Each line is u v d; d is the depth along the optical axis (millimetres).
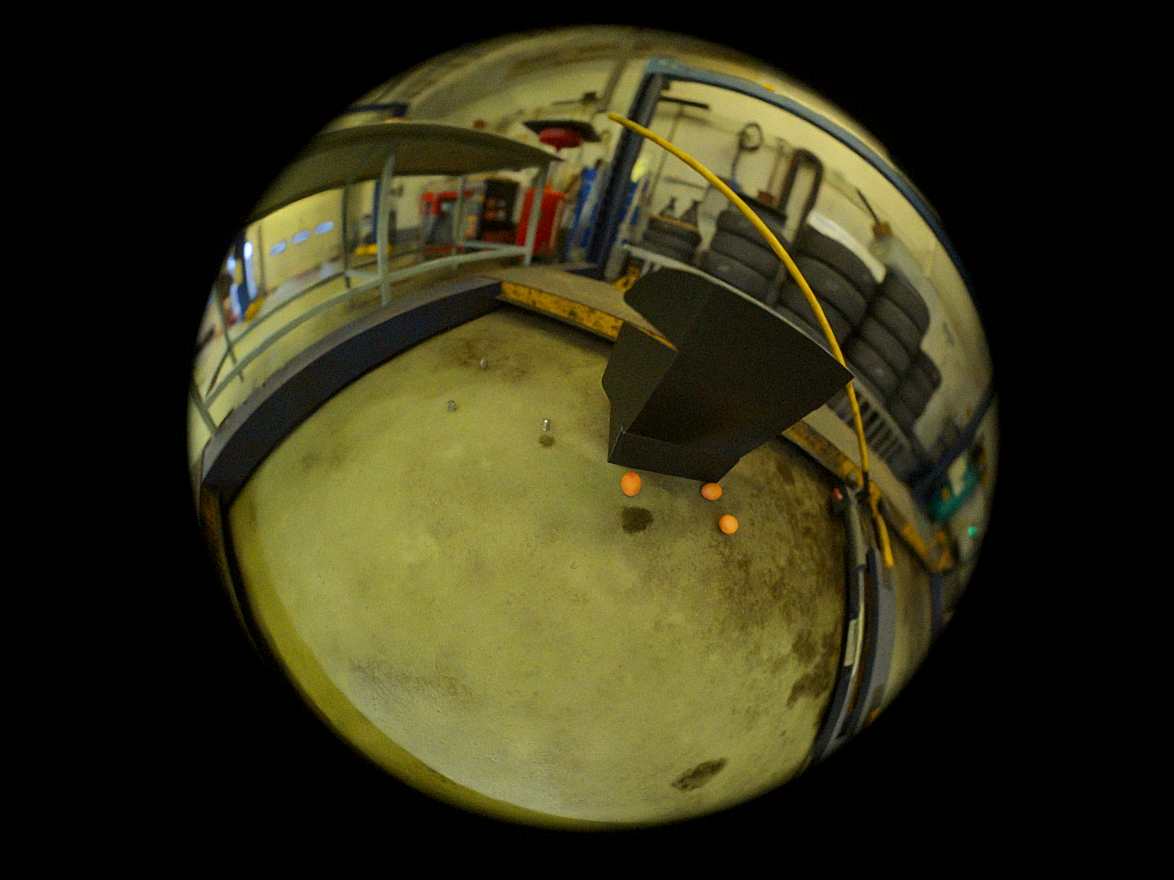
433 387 633
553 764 107
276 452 283
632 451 560
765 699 198
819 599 388
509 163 870
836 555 504
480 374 720
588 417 695
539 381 758
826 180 632
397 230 3171
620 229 1770
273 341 257
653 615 364
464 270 1616
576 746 148
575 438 630
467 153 586
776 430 412
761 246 1148
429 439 514
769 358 276
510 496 479
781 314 1425
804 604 382
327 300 422
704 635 338
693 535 505
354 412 487
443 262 829
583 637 317
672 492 579
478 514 432
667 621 358
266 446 241
